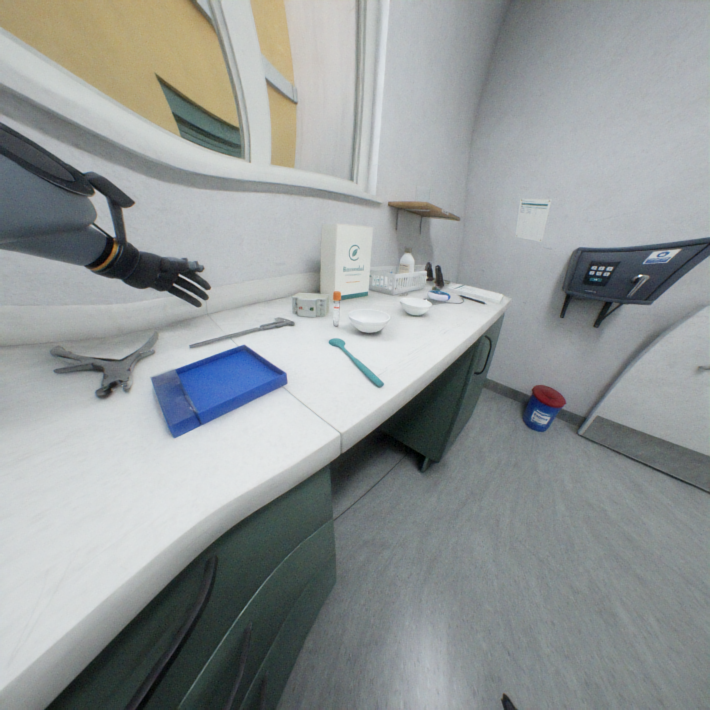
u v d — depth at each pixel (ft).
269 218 2.047
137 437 0.637
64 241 0.762
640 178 3.380
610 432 4.014
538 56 3.791
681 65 3.194
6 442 0.640
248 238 1.967
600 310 3.968
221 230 1.738
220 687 0.871
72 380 0.885
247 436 0.743
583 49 3.545
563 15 3.639
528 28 3.841
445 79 3.207
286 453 0.704
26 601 0.393
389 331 1.750
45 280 1.152
